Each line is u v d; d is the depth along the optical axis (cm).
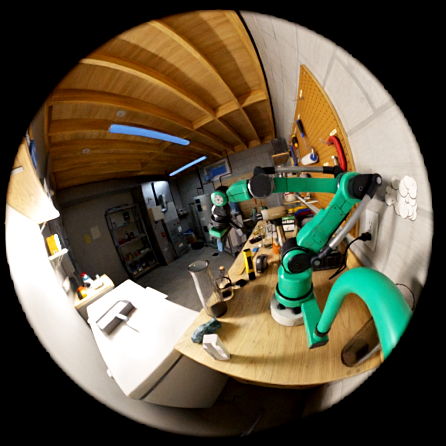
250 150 313.0
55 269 34.4
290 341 19.8
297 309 24.3
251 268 50.4
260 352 19.9
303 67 14.5
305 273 23.2
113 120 82.8
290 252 23.5
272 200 331.6
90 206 193.7
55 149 41.8
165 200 301.0
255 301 38.8
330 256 36.4
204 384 29.3
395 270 7.4
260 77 66.4
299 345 17.5
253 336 25.5
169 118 116.8
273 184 22.8
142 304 53.4
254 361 17.8
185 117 143.1
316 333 12.4
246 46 29.9
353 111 11.1
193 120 157.0
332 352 10.6
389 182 9.2
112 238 239.8
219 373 41.1
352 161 22.3
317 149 46.5
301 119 49.0
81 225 171.1
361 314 13.6
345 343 10.2
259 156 308.5
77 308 38.7
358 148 17.2
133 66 27.5
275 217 60.1
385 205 12.2
